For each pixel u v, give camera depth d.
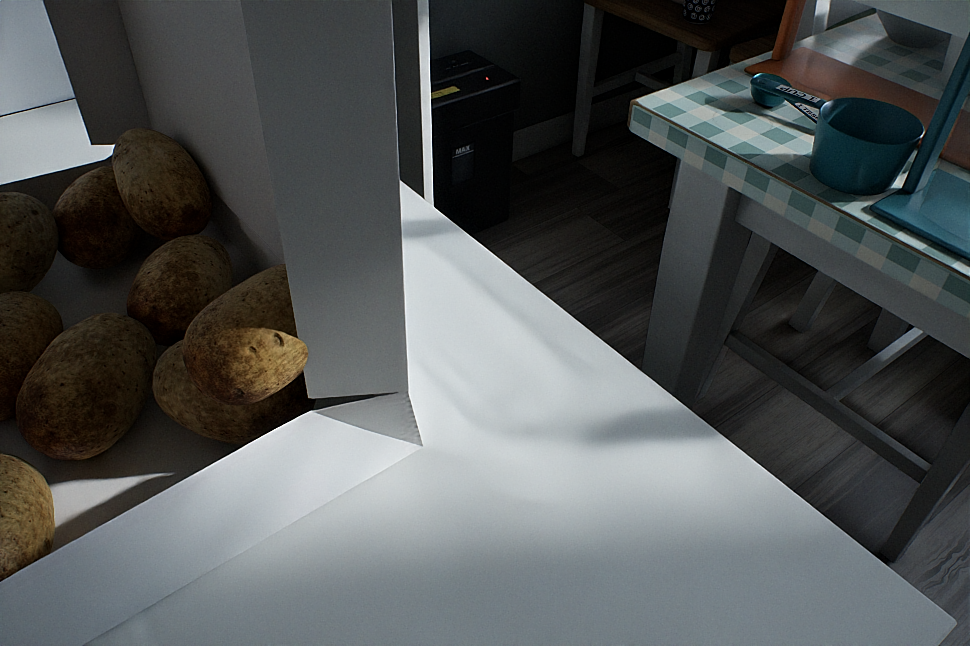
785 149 0.747
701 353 1.012
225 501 0.413
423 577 0.418
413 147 1.425
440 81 1.710
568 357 0.548
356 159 0.340
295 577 0.416
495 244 1.892
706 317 0.958
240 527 0.421
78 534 0.431
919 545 1.291
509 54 1.983
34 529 0.389
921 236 0.642
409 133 1.417
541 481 0.467
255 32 0.295
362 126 0.330
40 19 0.764
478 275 0.615
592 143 2.281
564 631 0.397
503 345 0.555
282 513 0.435
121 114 0.632
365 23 0.302
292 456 0.433
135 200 0.547
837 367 1.603
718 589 0.417
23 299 0.500
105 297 0.582
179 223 0.555
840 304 1.756
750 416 1.496
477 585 0.415
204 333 0.393
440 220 0.671
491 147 1.790
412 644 0.390
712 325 0.983
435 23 1.795
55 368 0.445
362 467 0.460
